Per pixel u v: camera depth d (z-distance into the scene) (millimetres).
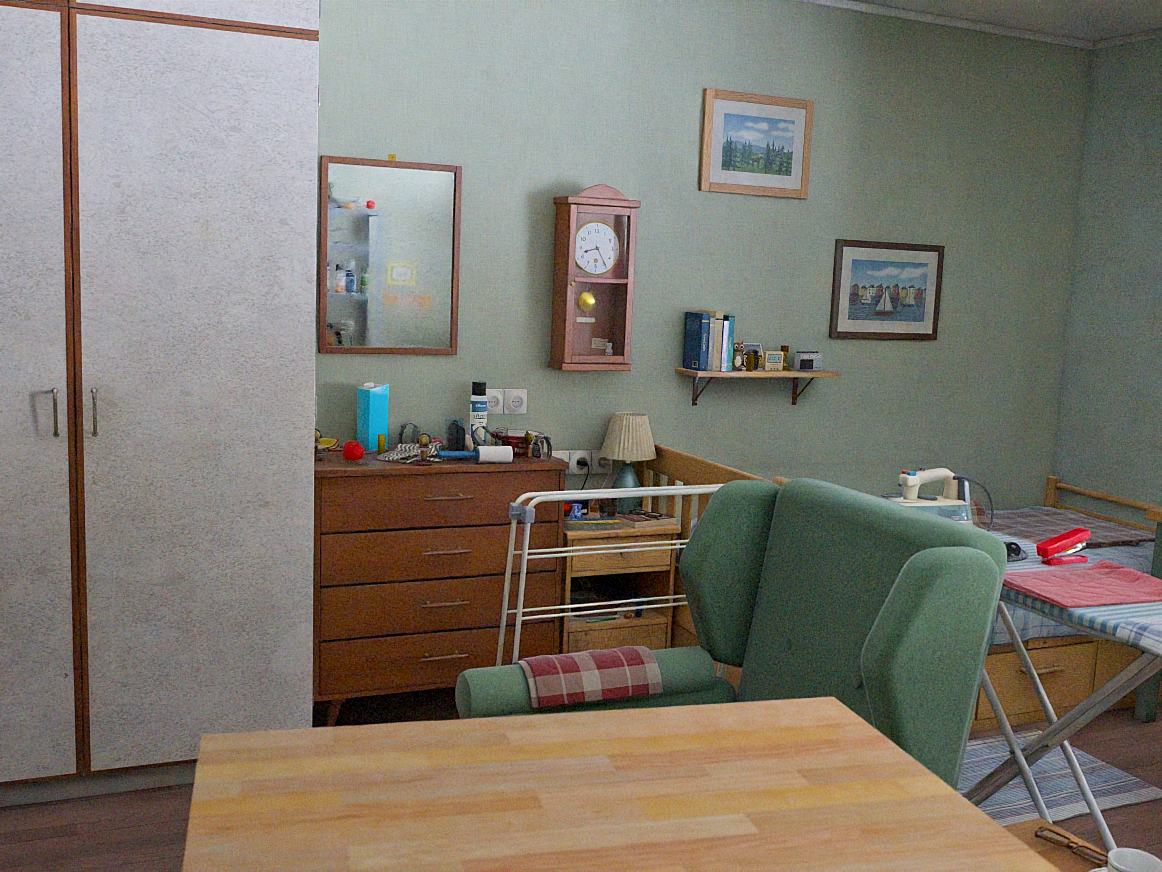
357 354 3754
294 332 3073
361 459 3503
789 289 4376
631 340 4142
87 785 3084
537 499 2396
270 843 1027
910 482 2729
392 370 3808
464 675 2349
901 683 1917
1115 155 4710
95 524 2943
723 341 4127
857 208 4446
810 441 4517
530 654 3670
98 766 3034
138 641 3029
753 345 4344
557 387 4054
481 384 3840
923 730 1952
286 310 3056
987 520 4429
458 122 3774
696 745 1285
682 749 1273
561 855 1029
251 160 2965
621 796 1151
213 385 3010
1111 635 2035
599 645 3820
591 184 3992
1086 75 4807
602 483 4180
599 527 3781
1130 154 4643
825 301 4450
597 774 1200
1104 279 4775
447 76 3737
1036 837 1906
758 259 4303
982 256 4725
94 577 2961
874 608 2184
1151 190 4555
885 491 4702
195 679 3103
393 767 1196
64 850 2801
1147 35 4534
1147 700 3931
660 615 3947
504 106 3828
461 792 1145
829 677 2276
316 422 3733
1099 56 4772
